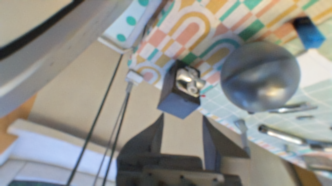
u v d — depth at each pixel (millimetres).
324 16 295
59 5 89
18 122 532
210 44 349
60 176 778
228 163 127
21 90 88
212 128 167
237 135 1282
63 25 86
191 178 112
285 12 291
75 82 726
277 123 514
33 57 77
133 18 343
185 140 951
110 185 873
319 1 281
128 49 403
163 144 852
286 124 512
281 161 1499
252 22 307
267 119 506
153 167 114
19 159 735
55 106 643
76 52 144
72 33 88
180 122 989
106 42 388
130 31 367
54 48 82
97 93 763
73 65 755
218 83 424
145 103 897
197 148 979
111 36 386
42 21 84
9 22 77
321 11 290
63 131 623
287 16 295
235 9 294
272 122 514
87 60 806
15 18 78
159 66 409
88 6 95
